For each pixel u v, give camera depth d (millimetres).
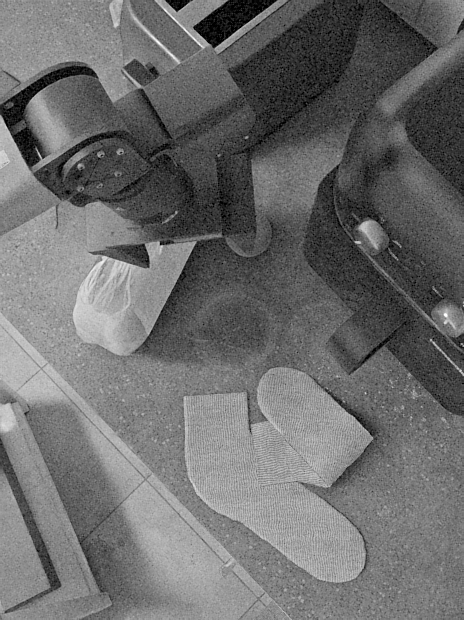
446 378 836
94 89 528
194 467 905
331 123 1032
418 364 874
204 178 691
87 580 1611
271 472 900
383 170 687
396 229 708
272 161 1017
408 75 713
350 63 1058
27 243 985
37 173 515
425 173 676
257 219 954
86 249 983
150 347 948
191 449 910
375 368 942
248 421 922
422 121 686
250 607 1723
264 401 925
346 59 1019
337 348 826
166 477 906
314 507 893
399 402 930
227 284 971
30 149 559
